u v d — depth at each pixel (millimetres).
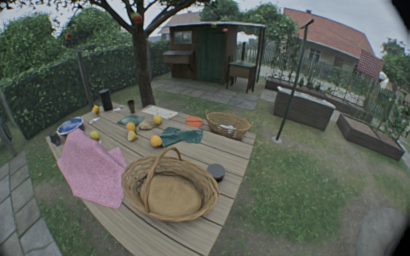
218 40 3620
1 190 835
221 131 1322
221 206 537
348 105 2946
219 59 3909
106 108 1198
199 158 768
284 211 1131
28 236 612
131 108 1150
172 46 4395
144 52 2186
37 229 723
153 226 466
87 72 2897
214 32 3541
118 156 753
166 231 446
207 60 4103
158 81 4642
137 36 1962
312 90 3788
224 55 3788
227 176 667
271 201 1245
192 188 601
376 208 799
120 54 3580
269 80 4050
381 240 465
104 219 451
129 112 1205
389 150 1391
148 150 812
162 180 632
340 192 1167
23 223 689
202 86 4134
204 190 560
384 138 1593
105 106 1185
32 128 1936
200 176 579
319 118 2248
